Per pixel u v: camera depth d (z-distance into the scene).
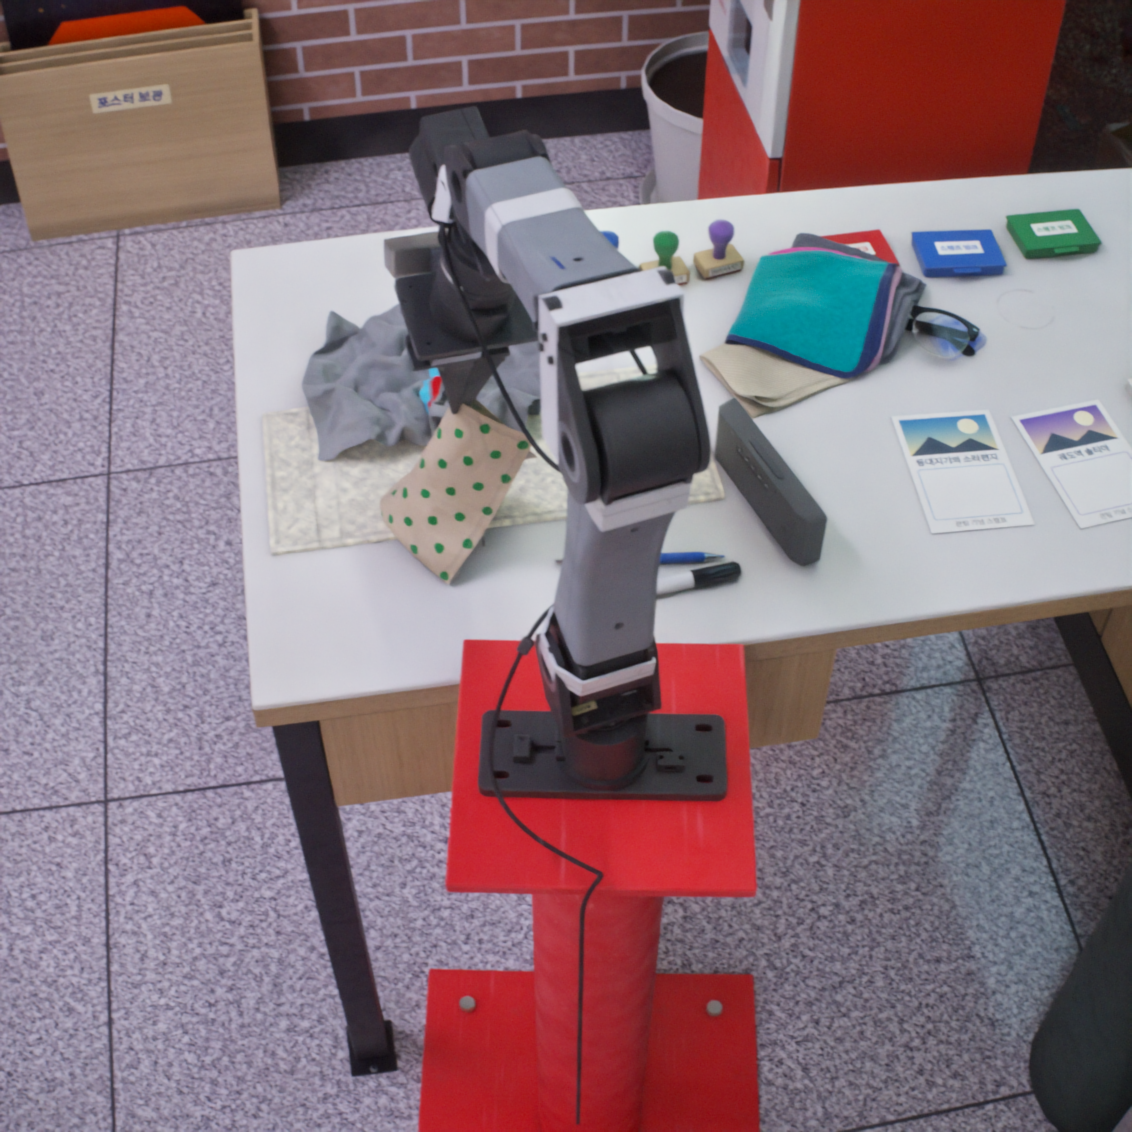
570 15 2.925
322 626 1.396
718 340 1.637
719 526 1.476
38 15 2.692
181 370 2.692
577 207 1.036
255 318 1.651
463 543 1.414
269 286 1.684
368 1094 1.891
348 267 1.704
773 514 1.451
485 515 1.400
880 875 2.096
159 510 2.489
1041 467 1.531
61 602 2.368
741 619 1.408
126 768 2.183
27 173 2.804
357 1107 1.880
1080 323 1.667
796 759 2.212
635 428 0.941
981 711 2.266
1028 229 1.743
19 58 2.706
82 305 2.800
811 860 2.110
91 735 2.217
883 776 2.195
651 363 1.613
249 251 1.722
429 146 1.182
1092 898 2.072
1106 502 1.501
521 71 2.999
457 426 1.352
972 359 1.627
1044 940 2.033
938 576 1.442
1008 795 2.176
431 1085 1.888
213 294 2.818
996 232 1.763
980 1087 1.903
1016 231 1.741
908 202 1.793
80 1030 1.931
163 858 2.094
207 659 2.306
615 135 3.135
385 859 2.103
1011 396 1.593
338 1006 1.966
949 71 2.048
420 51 2.926
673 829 1.234
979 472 1.523
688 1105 1.877
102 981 1.976
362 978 1.757
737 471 1.493
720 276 1.702
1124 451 1.545
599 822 1.237
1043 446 1.547
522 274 0.994
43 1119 1.852
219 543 2.447
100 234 2.930
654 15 2.955
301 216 2.962
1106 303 1.690
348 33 2.869
